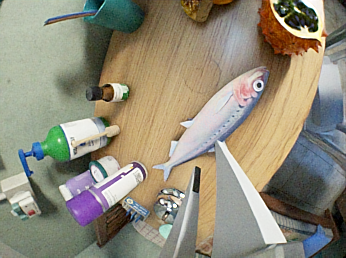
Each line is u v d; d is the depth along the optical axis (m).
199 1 0.127
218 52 0.168
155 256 0.717
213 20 0.160
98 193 0.166
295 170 0.669
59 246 0.312
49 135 0.179
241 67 0.158
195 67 0.187
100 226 0.491
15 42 0.092
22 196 0.134
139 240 0.828
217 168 0.083
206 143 0.175
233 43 0.156
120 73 0.251
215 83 0.179
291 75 0.127
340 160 0.184
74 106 0.272
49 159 0.246
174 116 0.216
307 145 0.611
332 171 0.468
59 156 0.182
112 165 0.285
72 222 0.386
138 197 0.296
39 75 0.166
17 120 0.148
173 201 0.212
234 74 0.165
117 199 0.187
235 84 0.137
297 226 0.381
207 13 0.152
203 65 0.181
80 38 0.207
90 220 0.134
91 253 0.553
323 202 0.487
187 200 0.093
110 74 0.265
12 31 0.076
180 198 0.222
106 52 0.283
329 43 0.170
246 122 0.168
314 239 0.241
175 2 0.176
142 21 0.208
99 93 0.188
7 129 0.128
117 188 0.193
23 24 0.088
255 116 0.161
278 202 0.566
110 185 0.189
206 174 0.208
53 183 0.271
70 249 0.399
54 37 0.157
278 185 0.743
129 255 0.665
